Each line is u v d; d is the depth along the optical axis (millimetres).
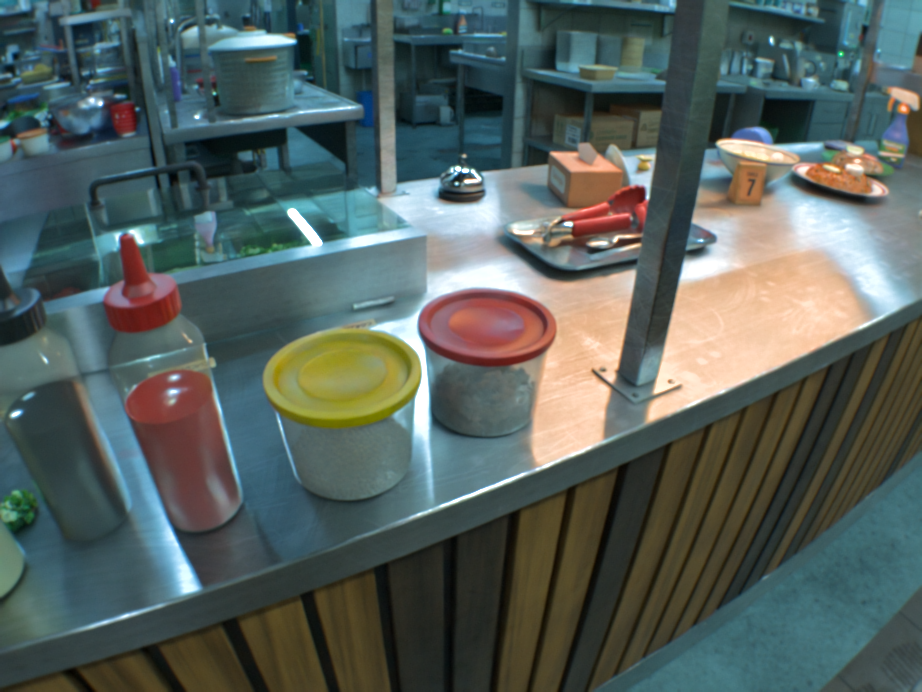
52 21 3309
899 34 4048
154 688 401
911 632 1199
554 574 620
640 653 908
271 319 629
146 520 400
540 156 3432
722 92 3332
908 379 971
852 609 1277
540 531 545
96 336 539
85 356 542
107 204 1797
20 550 356
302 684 488
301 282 626
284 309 631
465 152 4911
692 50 398
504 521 507
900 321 745
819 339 644
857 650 1178
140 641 347
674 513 680
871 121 3763
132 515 403
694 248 845
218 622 400
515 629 627
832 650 1186
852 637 1209
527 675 717
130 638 341
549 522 545
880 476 1226
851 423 895
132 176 773
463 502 435
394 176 1029
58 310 510
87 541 378
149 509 409
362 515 417
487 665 643
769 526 914
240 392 537
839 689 1099
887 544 1445
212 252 852
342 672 508
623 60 3152
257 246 918
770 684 1130
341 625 470
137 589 349
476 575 530
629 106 3192
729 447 681
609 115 3117
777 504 877
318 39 5718
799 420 748
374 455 455
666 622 889
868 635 1208
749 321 676
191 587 355
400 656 541
